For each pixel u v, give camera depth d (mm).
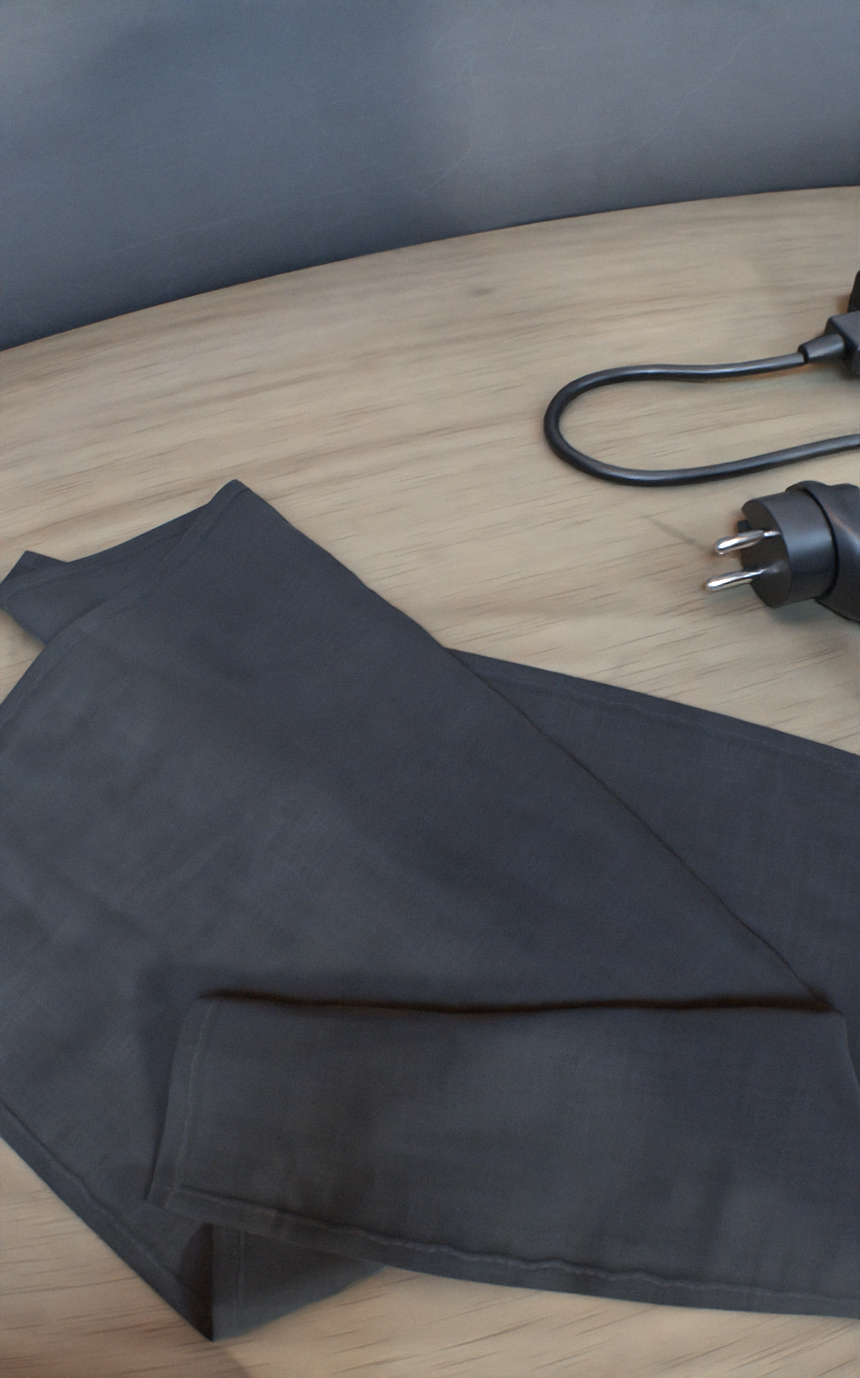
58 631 345
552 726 323
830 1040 240
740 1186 230
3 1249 243
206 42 370
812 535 317
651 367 405
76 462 404
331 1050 258
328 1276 232
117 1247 243
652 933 272
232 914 294
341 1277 232
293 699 328
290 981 283
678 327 430
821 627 340
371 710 322
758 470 377
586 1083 247
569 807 293
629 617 346
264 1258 236
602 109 445
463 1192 240
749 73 441
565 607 349
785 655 334
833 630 339
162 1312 234
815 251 463
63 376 436
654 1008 264
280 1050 259
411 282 456
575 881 282
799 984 266
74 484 397
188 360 435
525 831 291
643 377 407
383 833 293
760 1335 223
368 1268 233
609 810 291
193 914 295
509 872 285
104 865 304
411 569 362
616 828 288
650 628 343
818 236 471
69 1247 244
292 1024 263
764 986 264
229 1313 226
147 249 445
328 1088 253
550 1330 229
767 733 317
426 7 382
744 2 405
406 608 353
